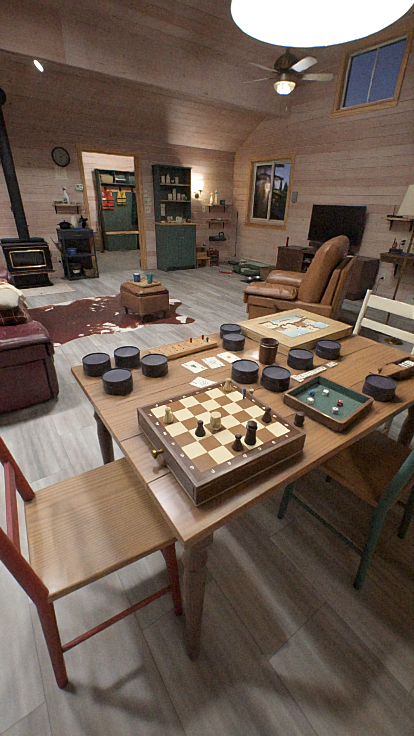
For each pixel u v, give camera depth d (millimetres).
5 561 671
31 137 4752
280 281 3678
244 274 6319
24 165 4834
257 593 1212
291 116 5452
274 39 948
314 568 1301
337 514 1531
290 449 801
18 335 1996
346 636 1100
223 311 4277
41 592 764
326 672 1014
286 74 3718
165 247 6222
